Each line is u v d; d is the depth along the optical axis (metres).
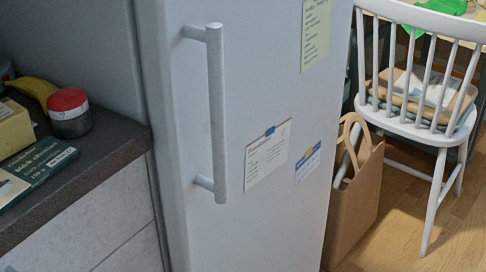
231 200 0.983
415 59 2.395
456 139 1.533
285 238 1.281
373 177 1.713
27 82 0.809
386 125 1.585
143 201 0.868
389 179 2.101
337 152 1.807
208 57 0.656
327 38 0.979
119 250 0.876
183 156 0.798
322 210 1.401
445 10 1.486
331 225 1.615
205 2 0.663
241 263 1.145
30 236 0.694
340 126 1.741
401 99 1.589
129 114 0.784
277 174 1.086
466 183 2.095
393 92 1.612
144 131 0.756
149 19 0.626
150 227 0.918
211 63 0.660
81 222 0.767
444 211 1.976
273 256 1.272
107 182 0.774
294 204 1.230
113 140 0.741
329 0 0.914
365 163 1.593
